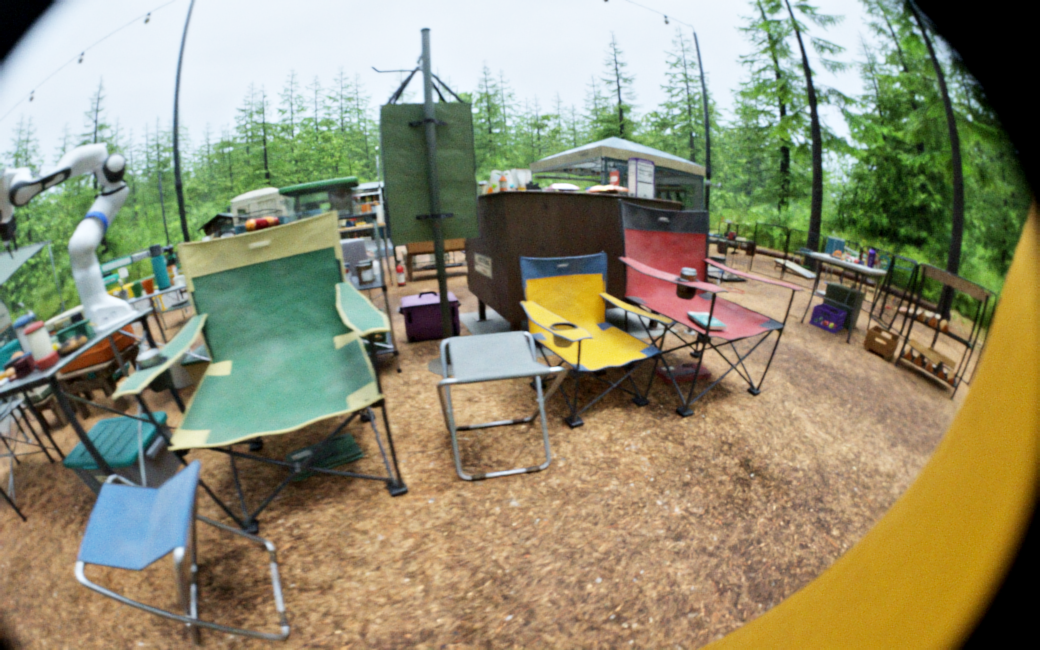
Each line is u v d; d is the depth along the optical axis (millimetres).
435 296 2188
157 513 421
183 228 967
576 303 1547
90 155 438
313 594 626
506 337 1111
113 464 673
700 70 1223
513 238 1582
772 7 2392
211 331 1010
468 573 717
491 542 808
